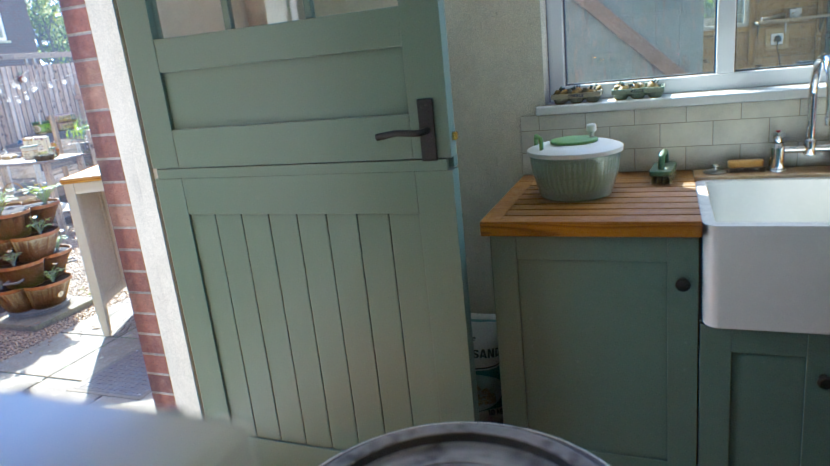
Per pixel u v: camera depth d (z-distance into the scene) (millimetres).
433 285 1647
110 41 1860
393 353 1765
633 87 2005
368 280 1728
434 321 1676
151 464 215
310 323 1845
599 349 1690
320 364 1880
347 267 1742
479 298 2391
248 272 1878
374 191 1634
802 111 1844
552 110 2082
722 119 1923
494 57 2120
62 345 3501
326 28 1556
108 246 3651
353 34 1534
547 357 1751
